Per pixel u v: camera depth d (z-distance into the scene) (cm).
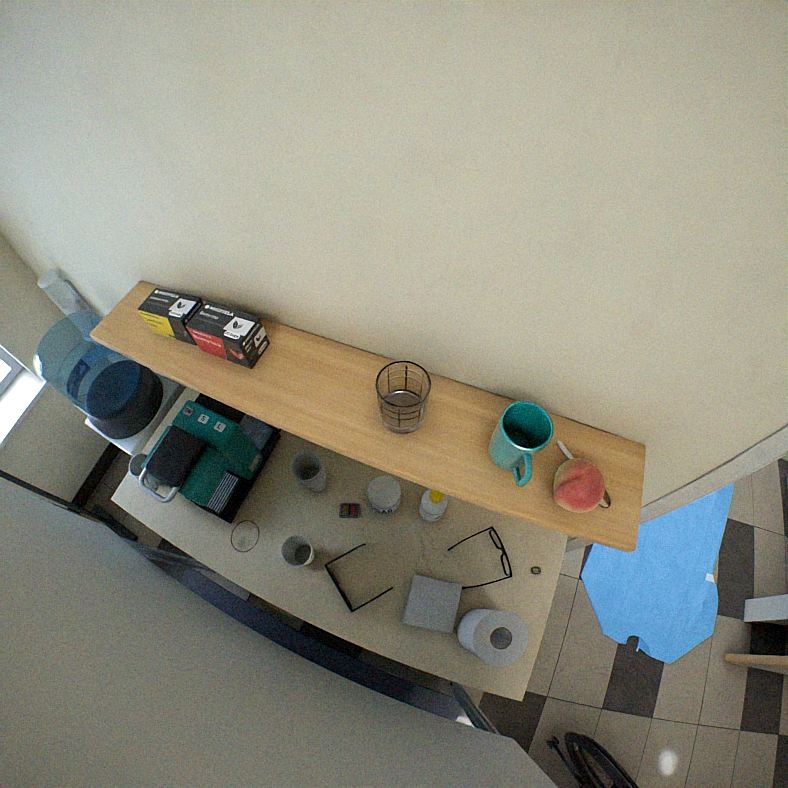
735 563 163.1
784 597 125.2
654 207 30.0
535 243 39.4
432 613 82.6
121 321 74.9
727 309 34.1
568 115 27.0
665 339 41.5
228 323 63.7
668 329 40.2
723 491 187.9
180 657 45.6
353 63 29.4
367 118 34.1
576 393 57.0
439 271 48.4
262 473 105.4
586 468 49.8
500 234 40.3
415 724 62.5
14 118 47.4
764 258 27.7
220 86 34.9
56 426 152.0
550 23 21.3
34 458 141.6
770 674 125.4
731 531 173.9
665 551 170.7
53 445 152.0
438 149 34.6
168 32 29.8
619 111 24.7
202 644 56.2
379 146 36.5
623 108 24.4
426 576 90.8
